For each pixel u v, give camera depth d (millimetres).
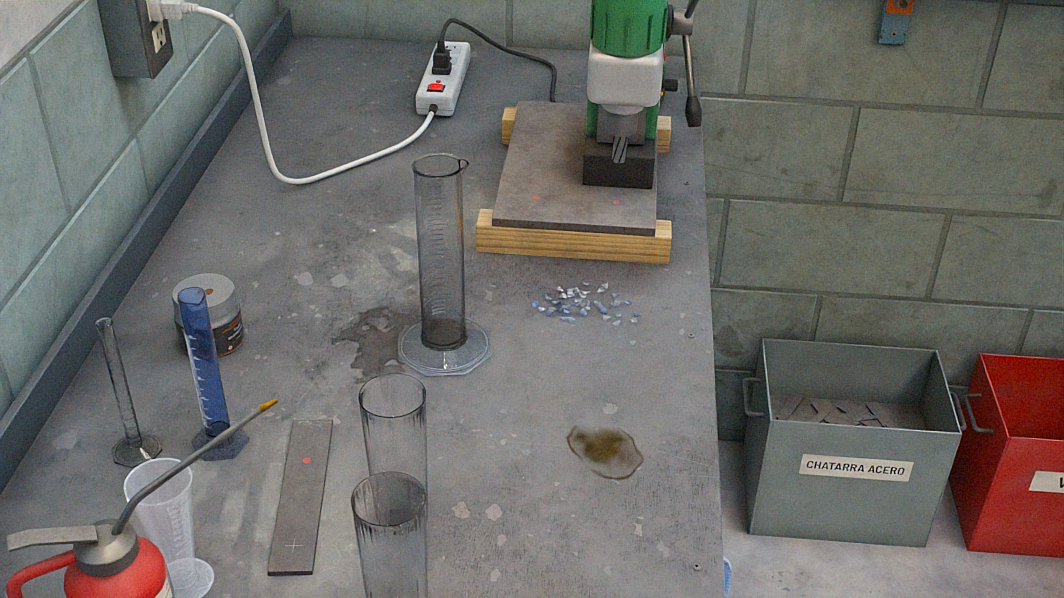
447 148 1656
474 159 1632
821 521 2199
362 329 1315
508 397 1224
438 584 1022
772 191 2081
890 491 2136
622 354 1285
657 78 1300
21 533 867
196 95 1626
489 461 1147
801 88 1958
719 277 2205
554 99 1772
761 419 2174
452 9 1934
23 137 1158
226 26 1728
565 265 1423
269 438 1169
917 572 2168
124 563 890
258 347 1286
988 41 1876
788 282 2194
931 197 2057
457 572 1033
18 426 1124
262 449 1156
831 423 2252
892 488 2131
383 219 1502
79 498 1098
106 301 1306
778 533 2229
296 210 1517
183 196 1519
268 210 1516
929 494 2131
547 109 1645
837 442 2077
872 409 2286
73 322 1237
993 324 2206
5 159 1126
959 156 2004
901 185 2048
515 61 1894
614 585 1023
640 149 1461
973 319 2204
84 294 1320
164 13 1322
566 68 1875
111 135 1361
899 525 2186
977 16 1853
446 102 1715
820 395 2319
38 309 1214
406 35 1970
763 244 2150
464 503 1101
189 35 1583
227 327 1254
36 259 1208
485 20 1940
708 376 1257
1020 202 2045
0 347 1141
